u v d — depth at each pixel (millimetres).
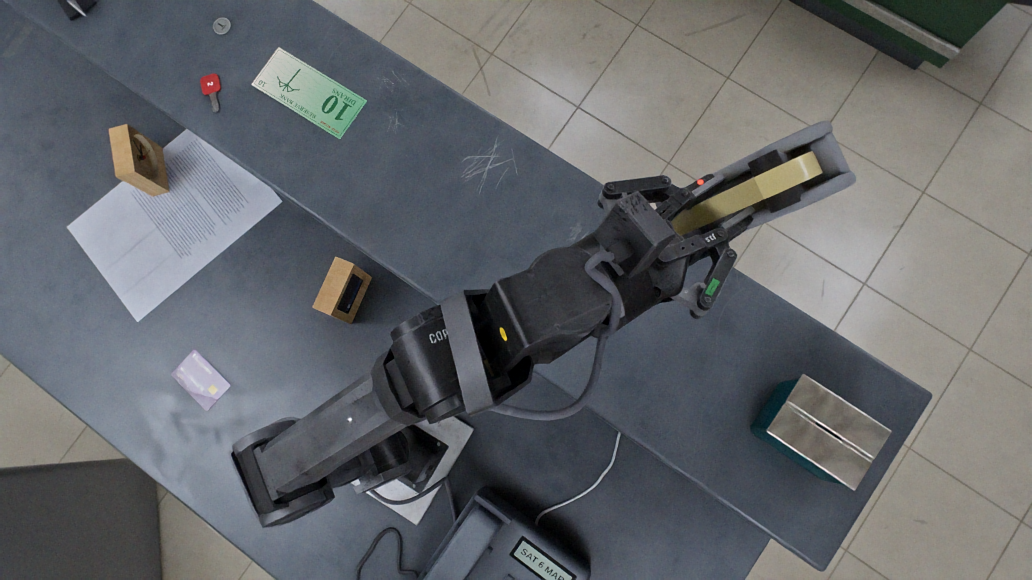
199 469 1137
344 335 1157
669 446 860
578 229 918
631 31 2140
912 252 1958
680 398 870
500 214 929
